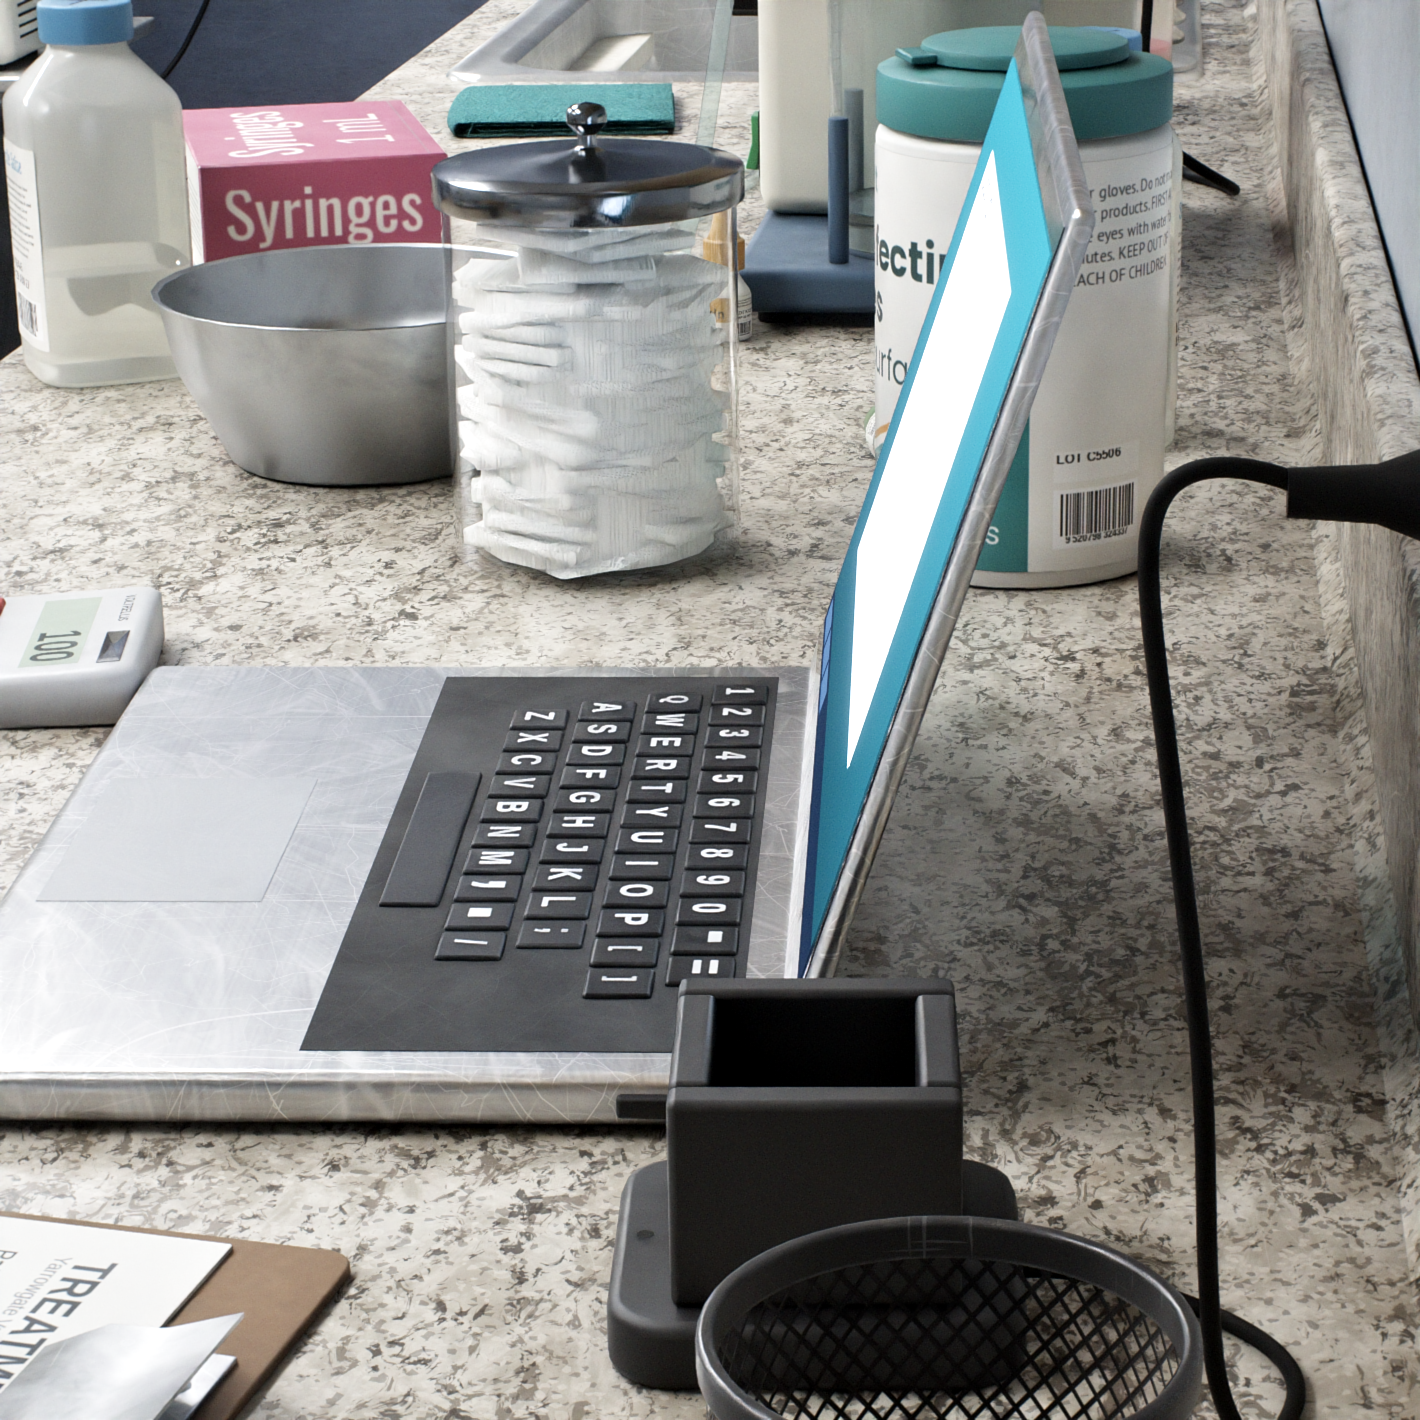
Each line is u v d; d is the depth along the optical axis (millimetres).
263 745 1107
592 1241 821
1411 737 939
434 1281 804
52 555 1371
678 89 2439
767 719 1121
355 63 4085
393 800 1057
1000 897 1019
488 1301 794
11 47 3394
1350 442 1261
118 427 1561
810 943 870
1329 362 1427
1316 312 1554
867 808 843
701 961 932
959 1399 626
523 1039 890
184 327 1441
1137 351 1290
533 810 1043
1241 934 990
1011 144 1004
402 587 1322
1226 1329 774
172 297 1502
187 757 1097
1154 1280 592
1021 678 1208
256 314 1550
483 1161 862
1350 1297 790
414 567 1347
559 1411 748
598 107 1305
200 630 1276
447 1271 808
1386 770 1032
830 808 929
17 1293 793
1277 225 1934
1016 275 871
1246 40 2609
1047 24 1787
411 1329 783
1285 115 2003
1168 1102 887
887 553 996
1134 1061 910
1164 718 662
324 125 1798
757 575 1329
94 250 1610
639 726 1117
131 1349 748
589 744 1098
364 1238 824
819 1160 744
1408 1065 892
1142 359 1293
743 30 2969
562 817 1037
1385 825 1031
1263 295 1779
